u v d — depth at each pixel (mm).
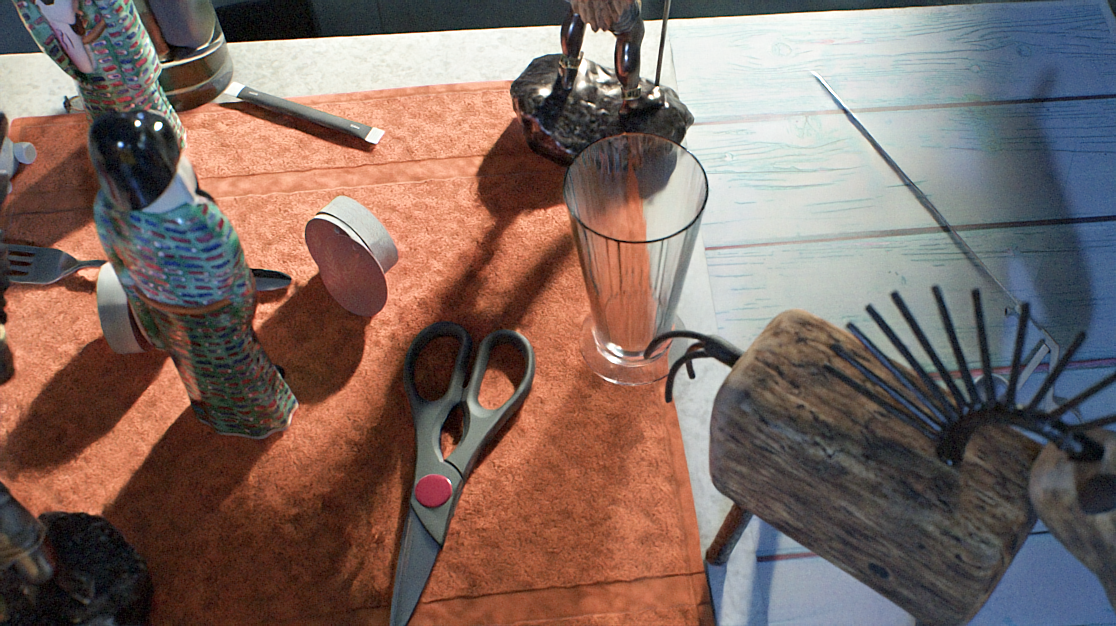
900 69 846
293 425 683
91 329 709
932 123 821
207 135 787
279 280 725
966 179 797
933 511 505
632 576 645
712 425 551
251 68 824
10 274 727
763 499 569
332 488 664
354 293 712
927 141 813
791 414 522
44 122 788
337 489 664
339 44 838
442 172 779
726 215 775
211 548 644
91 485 659
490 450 679
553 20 1952
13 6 1922
